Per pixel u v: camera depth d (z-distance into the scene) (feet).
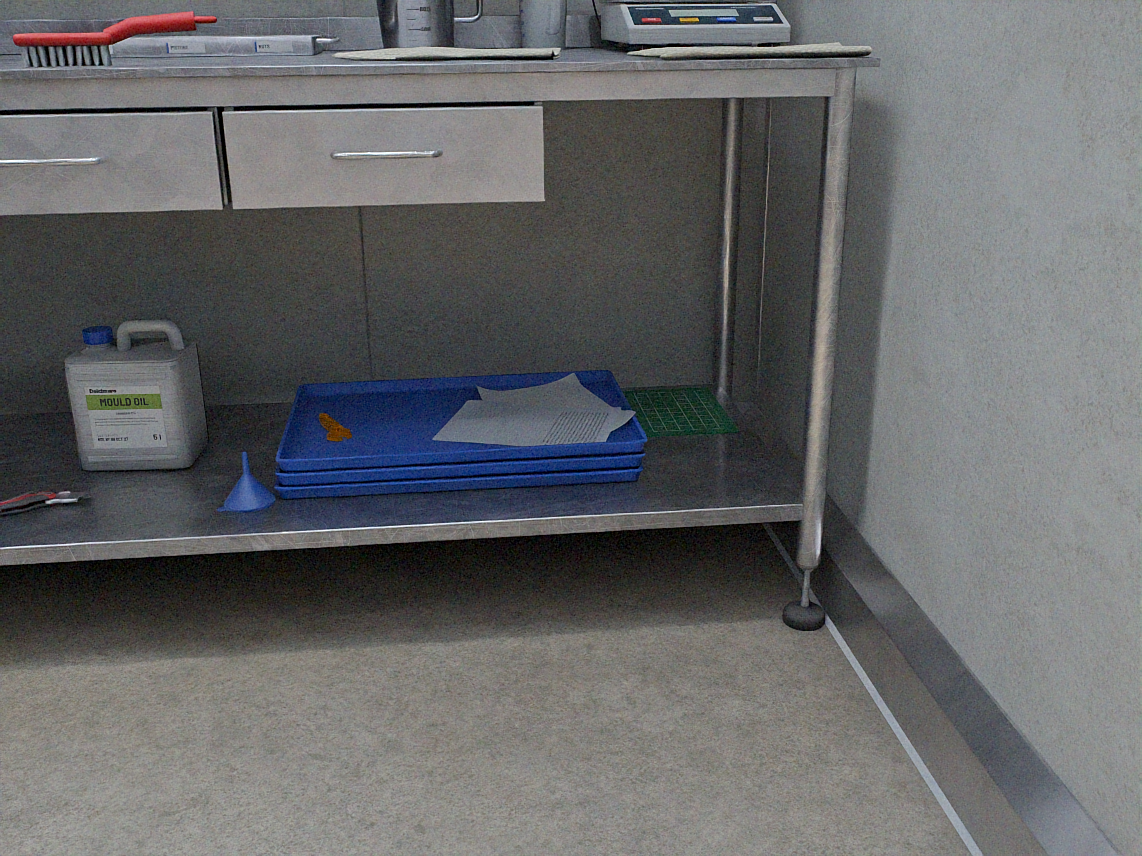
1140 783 3.664
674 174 7.618
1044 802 4.124
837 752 5.130
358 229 7.507
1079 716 4.013
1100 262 3.751
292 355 7.746
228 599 6.530
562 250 7.708
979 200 4.585
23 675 5.791
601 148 7.505
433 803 4.822
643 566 6.875
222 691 5.638
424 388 7.257
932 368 5.113
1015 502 4.404
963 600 4.906
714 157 7.609
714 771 5.009
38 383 7.616
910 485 5.426
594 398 7.063
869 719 5.367
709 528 7.375
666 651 5.956
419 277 7.661
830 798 4.830
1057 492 4.090
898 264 5.446
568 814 4.748
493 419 6.711
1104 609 3.824
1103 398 3.771
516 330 7.863
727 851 4.530
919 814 4.728
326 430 6.572
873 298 5.790
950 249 4.872
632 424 6.512
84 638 6.132
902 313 5.425
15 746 5.226
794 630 6.147
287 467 5.969
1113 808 3.826
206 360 7.691
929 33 4.980
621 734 5.272
